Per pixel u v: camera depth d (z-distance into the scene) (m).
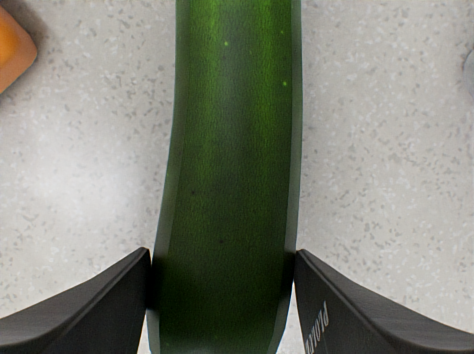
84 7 0.171
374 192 0.183
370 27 0.177
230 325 0.127
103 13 0.171
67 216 0.177
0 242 0.176
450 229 0.186
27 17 0.170
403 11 0.177
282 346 0.186
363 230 0.184
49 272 0.178
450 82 0.180
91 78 0.173
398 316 0.083
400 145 0.182
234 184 0.132
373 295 0.095
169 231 0.137
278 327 0.136
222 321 0.127
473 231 0.186
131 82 0.174
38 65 0.172
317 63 0.177
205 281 0.129
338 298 0.096
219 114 0.135
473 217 0.186
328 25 0.176
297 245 0.183
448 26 0.179
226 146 0.134
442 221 0.185
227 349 0.127
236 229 0.131
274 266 0.134
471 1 0.178
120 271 0.111
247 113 0.134
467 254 0.187
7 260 0.177
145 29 0.172
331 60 0.177
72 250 0.178
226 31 0.134
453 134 0.182
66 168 0.175
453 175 0.184
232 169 0.133
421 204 0.184
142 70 0.174
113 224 0.178
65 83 0.173
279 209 0.136
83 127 0.174
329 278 0.107
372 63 0.178
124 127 0.175
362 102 0.179
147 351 0.183
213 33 0.134
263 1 0.134
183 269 0.131
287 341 0.186
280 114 0.138
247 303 0.129
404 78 0.179
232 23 0.133
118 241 0.179
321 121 0.179
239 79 0.134
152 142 0.176
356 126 0.180
